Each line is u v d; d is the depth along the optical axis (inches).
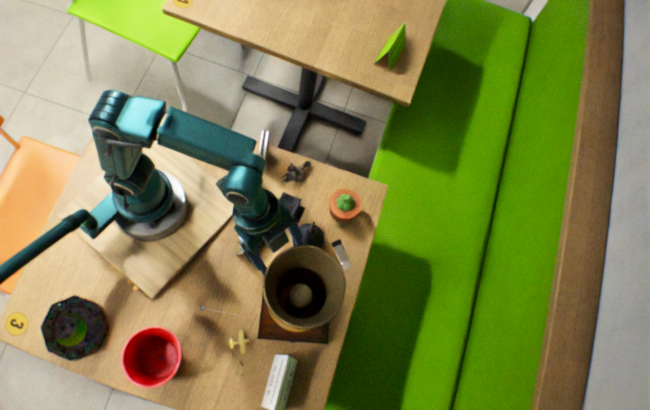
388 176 60.35
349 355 52.68
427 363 53.38
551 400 34.79
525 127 60.31
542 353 36.46
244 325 41.81
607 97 44.55
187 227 43.42
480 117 64.82
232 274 43.12
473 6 71.07
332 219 45.93
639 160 38.83
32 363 64.65
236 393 39.96
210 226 43.69
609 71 45.64
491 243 58.13
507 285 49.81
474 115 64.82
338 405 50.88
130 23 63.46
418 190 60.19
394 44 50.45
